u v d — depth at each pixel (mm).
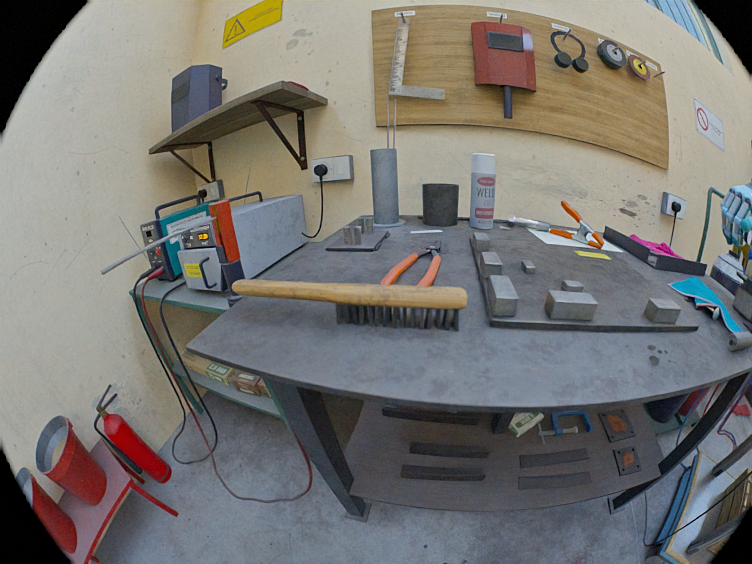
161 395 844
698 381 122
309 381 202
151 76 498
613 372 175
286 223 798
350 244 519
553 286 316
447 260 439
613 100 492
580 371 186
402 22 543
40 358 230
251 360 223
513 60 508
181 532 434
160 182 790
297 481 779
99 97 294
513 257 420
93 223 487
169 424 856
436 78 638
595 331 234
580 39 409
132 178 632
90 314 505
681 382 133
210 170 954
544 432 607
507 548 493
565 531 479
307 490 696
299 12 556
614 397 151
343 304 266
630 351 194
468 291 334
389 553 536
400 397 186
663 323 208
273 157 890
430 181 833
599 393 159
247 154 899
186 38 546
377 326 270
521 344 231
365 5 529
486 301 295
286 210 788
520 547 483
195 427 929
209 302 565
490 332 252
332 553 527
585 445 541
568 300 235
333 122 790
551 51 481
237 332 265
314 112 780
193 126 582
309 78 713
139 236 735
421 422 723
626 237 501
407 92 658
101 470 303
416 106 699
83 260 463
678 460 279
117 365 621
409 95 662
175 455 755
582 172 680
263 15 555
